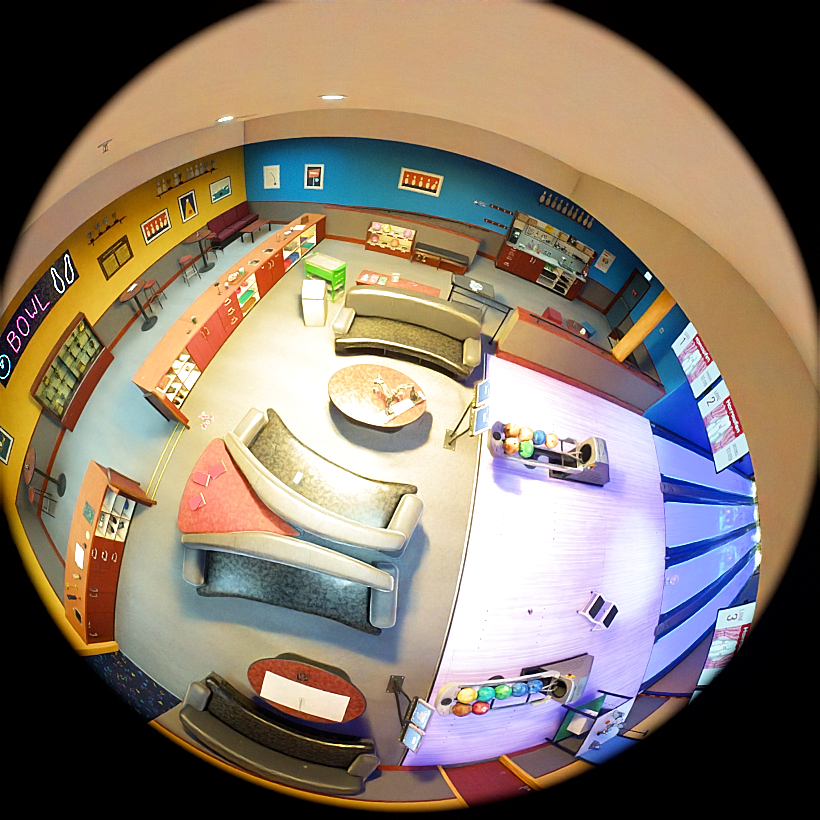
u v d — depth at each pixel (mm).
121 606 1045
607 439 4106
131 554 1613
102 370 2978
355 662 1785
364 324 3828
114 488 1519
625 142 253
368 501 2512
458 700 1334
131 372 3291
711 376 1522
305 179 5665
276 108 979
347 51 181
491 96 412
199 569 1605
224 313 3445
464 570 2619
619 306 6290
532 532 2982
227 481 1997
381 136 1687
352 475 2634
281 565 1976
